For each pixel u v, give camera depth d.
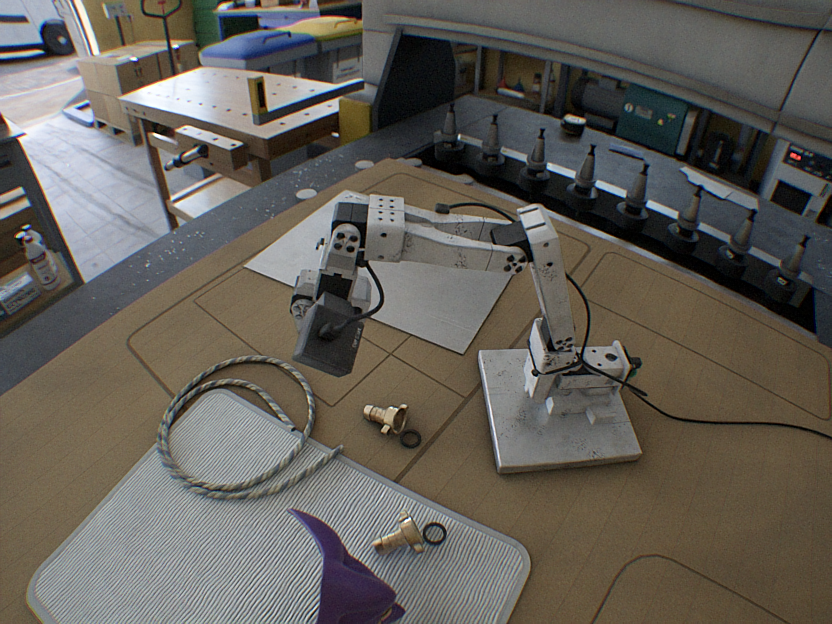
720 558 0.404
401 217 0.353
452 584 0.397
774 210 1.048
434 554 0.420
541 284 0.385
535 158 0.973
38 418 0.498
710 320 0.685
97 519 0.409
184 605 0.359
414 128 1.255
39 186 1.434
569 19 0.897
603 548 0.425
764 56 0.692
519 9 0.950
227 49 2.022
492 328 0.657
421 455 0.507
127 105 1.672
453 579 0.401
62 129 4.009
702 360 0.619
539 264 0.371
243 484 0.457
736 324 0.680
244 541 0.417
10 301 1.542
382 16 1.154
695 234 0.862
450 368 0.601
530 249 0.375
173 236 0.840
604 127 3.231
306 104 1.118
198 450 0.489
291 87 1.589
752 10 0.651
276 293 0.699
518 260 0.370
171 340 0.618
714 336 0.657
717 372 0.602
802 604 0.361
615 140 1.285
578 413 0.531
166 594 0.364
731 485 0.469
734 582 0.382
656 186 1.067
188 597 0.365
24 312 1.580
